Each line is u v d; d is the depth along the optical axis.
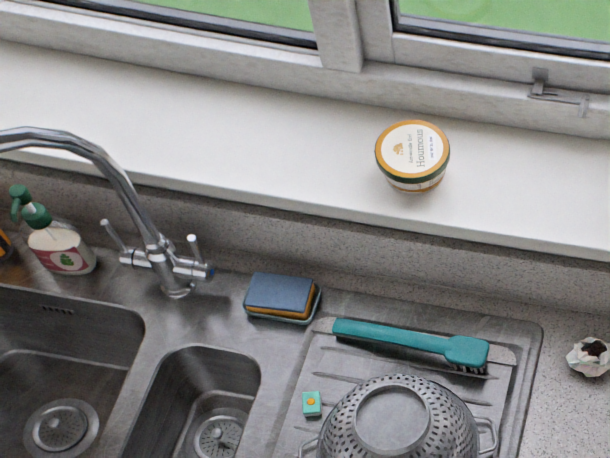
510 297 1.369
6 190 1.403
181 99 1.349
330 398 1.303
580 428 1.272
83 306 1.391
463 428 1.221
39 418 1.487
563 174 1.282
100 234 1.431
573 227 1.241
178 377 1.378
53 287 1.384
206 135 1.319
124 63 1.380
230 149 1.308
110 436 1.274
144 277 1.392
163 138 1.317
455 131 1.319
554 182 1.276
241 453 1.259
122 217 1.399
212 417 1.415
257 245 1.387
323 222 1.313
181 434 1.407
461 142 1.310
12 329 1.500
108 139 1.316
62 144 1.090
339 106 1.342
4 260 1.406
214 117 1.334
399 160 1.238
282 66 1.313
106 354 1.509
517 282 1.331
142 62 1.369
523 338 1.337
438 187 1.275
